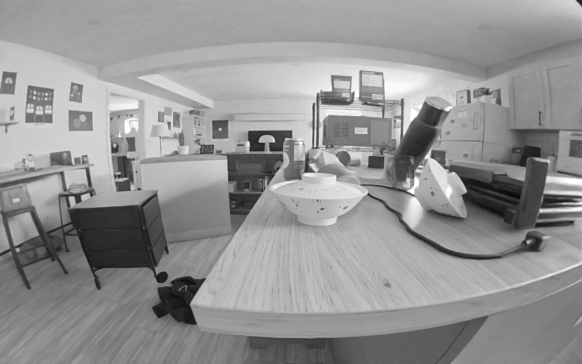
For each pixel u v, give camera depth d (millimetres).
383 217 357
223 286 173
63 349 589
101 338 756
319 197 280
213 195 2104
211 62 2358
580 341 360
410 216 359
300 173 715
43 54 1318
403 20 1484
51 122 1752
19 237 1390
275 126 5814
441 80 3046
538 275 143
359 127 1594
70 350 603
